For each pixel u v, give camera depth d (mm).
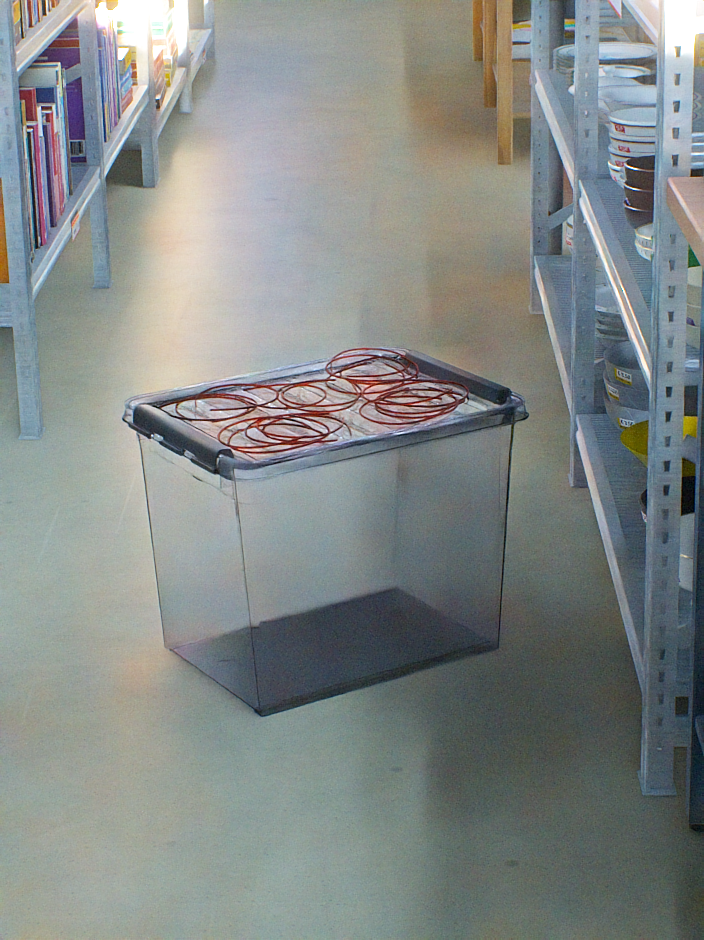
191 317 5351
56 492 4192
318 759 3117
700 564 2766
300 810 2976
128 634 3548
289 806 2987
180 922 2711
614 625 3538
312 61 9034
